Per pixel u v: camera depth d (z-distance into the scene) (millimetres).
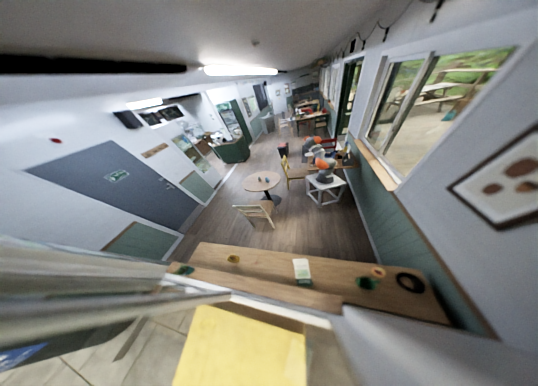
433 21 771
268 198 2603
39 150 1188
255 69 2953
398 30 1110
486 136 575
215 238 2314
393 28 1173
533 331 464
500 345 461
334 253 1701
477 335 565
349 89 3036
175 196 2383
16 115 1098
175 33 756
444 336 428
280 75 8537
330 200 2384
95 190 1494
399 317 655
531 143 450
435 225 819
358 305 803
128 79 1288
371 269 896
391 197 1247
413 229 988
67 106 1332
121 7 492
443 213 769
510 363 276
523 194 469
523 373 233
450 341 372
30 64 553
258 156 4618
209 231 2470
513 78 497
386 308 767
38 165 1182
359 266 949
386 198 1328
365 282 872
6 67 512
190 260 1295
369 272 911
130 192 1786
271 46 1612
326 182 1868
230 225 2466
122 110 1599
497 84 539
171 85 2179
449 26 714
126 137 1758
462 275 679
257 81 6428
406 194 1059
